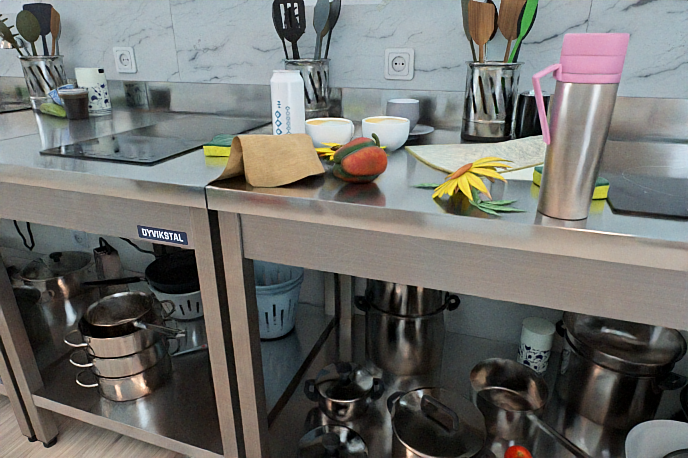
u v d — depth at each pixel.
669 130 1.091
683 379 1.047
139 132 1.184
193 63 1.471
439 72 1.235
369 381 1.153
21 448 1.307
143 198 0.816
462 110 1.230
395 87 1.288
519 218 0.625
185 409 1.172
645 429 0.967
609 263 0.611
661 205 0.659
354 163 0.726
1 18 1.663
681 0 1.014
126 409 1.172
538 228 0.605
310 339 1.445
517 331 1.449
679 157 0.926
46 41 1.634
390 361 1.274
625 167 0.855
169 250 1.716
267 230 0.777
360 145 0.749
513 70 1.034
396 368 1.275
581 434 1.096
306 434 1.085
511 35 1.086
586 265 0.622
